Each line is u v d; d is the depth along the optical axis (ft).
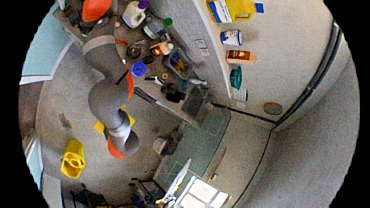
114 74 0.912
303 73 1.218
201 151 7.273
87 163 2.979
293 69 1.408
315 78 0.894
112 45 0.727
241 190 4.509
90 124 3.227
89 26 0.539
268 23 0.987
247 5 0.707
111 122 0.994
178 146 8.391
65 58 1.382
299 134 2.168
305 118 1.973
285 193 1.250
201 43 2.426
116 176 4.698
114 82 0.891
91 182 2.953
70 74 1.882
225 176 5.562
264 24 1.068
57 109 1.541
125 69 1.032
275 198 1.563
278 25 0.866
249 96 3.746
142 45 2.072
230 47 2.171
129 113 5.056
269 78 2.271
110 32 0.634
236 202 4.062
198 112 5.317
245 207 3.260
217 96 5.324
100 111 0.776
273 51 1.478
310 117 1.623
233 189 4.810
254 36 1.480
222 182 5.429
